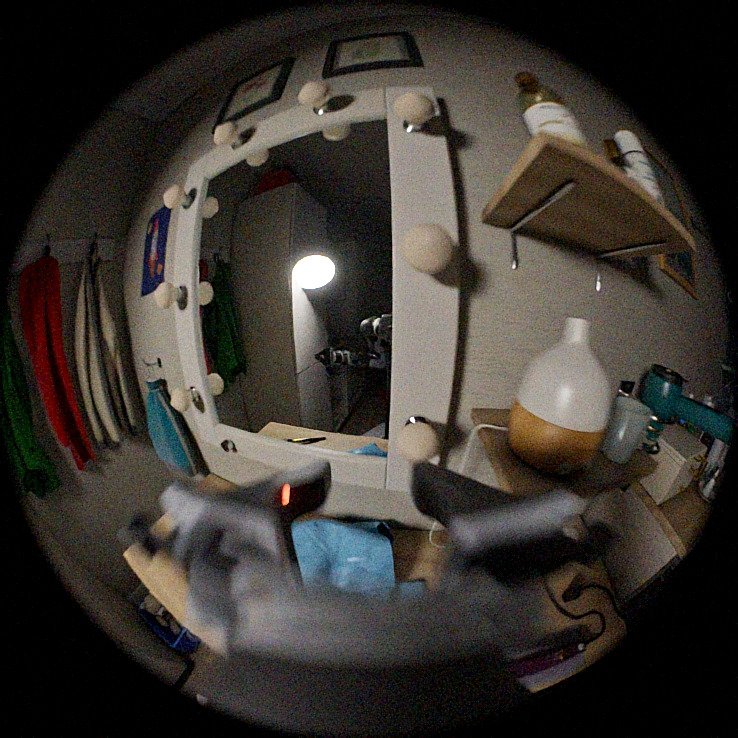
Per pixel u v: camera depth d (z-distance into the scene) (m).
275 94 0.181
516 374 0.297
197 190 0.275
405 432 0.266
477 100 0.144
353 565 0.289
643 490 0.142
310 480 0.088
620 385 0.233
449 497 0.079
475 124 0.175
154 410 0.456
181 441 0.481
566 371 0.143
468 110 0.163
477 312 0.287
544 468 0.156
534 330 0.271
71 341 0.262
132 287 0.460
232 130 0.176
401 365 0.298
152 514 0.572
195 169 0.257
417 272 0.258
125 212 0.349
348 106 0.179
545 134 0.051
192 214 0.294
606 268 0.195
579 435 0.128
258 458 0.425
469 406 0.329
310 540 0.338
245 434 0.425
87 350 0.314
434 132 0.180
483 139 0.186
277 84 0.164
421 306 0.270
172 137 0.244
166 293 0.296
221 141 0.186
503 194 0.154
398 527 0.450
